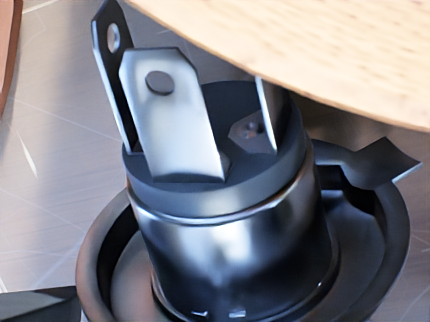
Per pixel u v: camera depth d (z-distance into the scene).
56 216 0.163
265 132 0.115
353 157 0.137
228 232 0.113
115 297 0.132
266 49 0.082
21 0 0.147
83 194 0.159
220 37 0.082
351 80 0.081
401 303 0.150
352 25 0.087
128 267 0.136
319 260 0.123
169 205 0.113
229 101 0.122
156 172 0.112
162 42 0.143
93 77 0.149
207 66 0.143
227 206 0.111
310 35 0.084
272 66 0.081
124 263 0.137
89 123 0.153
